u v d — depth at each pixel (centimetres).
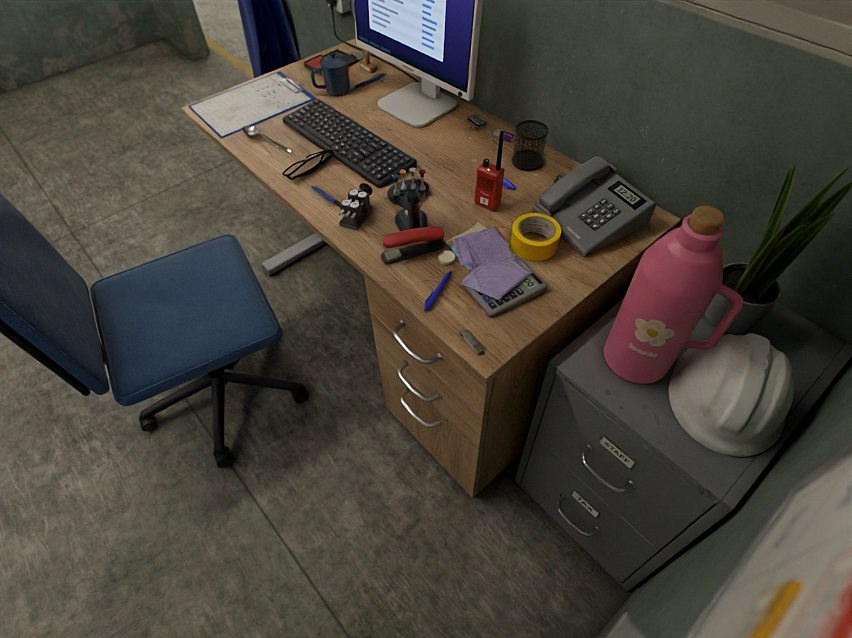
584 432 115.0
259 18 210.1
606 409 103.9
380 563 148.7
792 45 91.6
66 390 185.8
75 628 140.3
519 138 139.6
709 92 106.3
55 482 165.2
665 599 89.4
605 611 140.2
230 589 145.4
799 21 89.0
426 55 141.0
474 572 146.7
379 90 165.7
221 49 341.8
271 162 143.7
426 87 159.3
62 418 179.0
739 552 68.0
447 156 143.7
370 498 160.0
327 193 135.1
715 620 47.0
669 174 122.9
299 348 194.8
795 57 92.2
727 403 92.4
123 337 140.8
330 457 168.4
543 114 141.9
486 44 143.9
